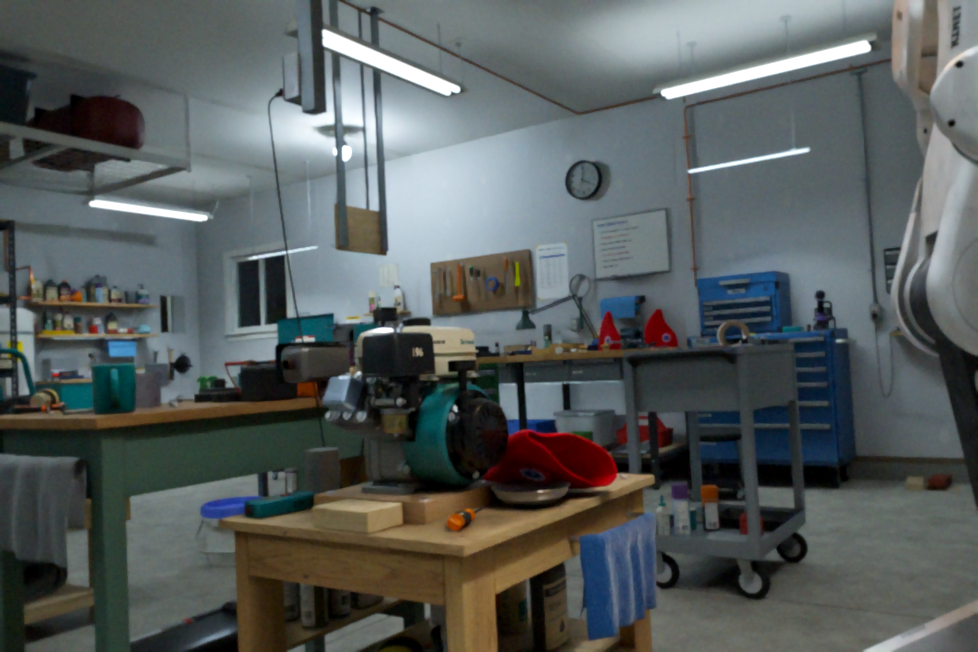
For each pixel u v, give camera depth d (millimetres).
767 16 4599
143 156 5092
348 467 2429
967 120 701
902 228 5001
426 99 5732
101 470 1494
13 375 4458
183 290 8795
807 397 4850
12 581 1719
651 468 5134
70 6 4043
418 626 1958
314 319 7833
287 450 1868
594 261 6176
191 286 8883
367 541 1362
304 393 1960
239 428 1761
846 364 5051
